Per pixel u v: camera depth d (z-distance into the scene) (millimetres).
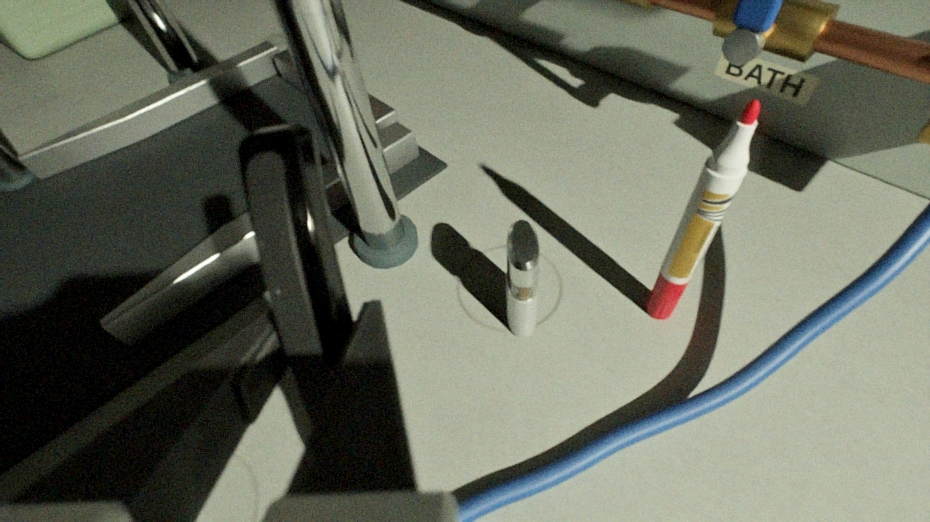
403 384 269
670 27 374
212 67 463
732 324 273
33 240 368
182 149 426
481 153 390
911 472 218
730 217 323
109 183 405
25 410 277
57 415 273
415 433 251
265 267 96
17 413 276
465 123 417
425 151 392
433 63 487
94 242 361
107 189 400
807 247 302
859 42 256
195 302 314
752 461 227
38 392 283
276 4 193
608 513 219
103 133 418
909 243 208
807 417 238
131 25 618
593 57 445
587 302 291
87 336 306
